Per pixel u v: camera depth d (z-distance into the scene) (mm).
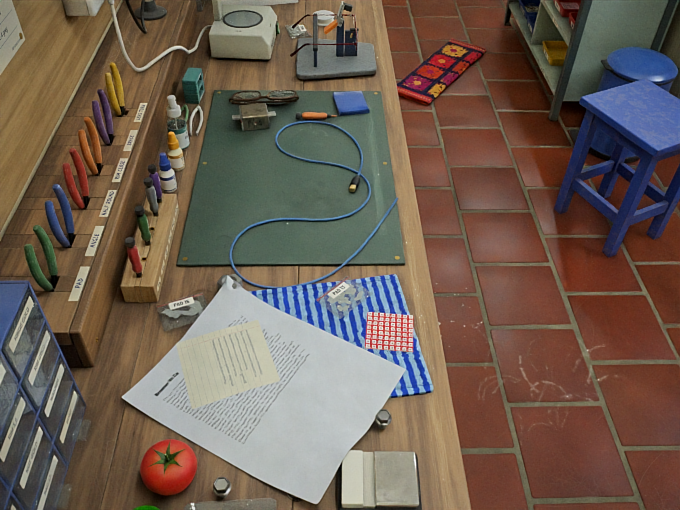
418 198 2345
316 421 762
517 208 2319
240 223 1015
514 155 2554
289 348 842
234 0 1575
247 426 759
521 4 3222
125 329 864
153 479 671
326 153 1156
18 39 907
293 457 730
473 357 1839
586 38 2486
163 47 1285
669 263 2139
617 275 2090
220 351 837
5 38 869
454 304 1981
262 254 967
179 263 949
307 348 842
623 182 2446
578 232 2235
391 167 1132
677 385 1788
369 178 1107
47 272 837
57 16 1045
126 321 874
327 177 1106
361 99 1275
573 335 1906
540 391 1762
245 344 844
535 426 1684
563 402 1741
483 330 1911
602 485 1572
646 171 1898
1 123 858
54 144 1040
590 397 1752
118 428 758
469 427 1677
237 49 1379
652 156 1861
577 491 1559
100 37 1251
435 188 2393
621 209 2030
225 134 1191
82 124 1083
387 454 717
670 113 1957
